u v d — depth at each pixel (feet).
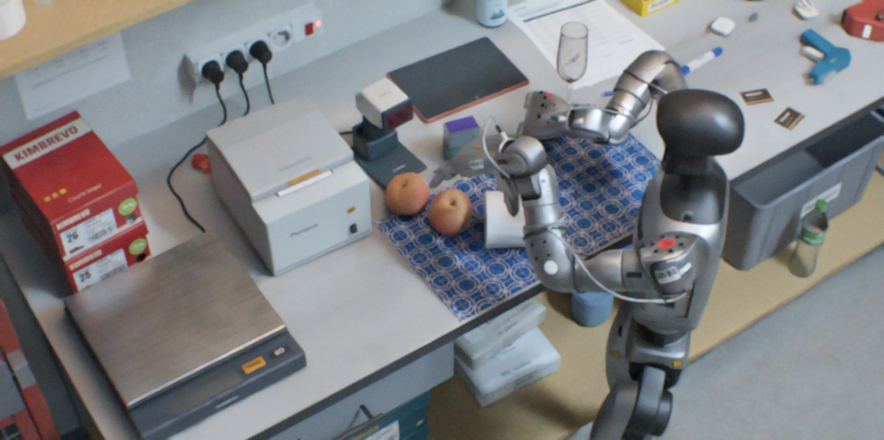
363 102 7.444
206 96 8.167
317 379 6.730
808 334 10.610
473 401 9.398
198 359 6.568
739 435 9.931
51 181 6.812
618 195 7.630
